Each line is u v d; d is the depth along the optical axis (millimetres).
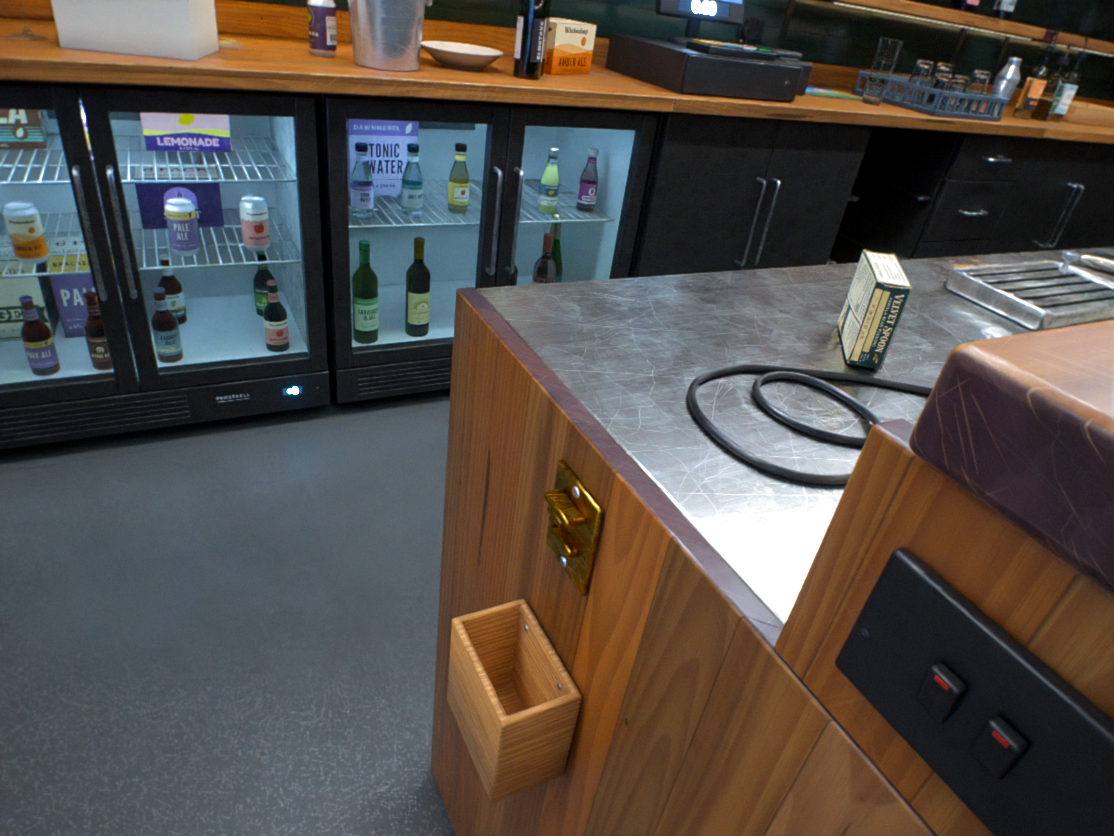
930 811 300
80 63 1321
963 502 267
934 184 2746
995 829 263
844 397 632
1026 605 250
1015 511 241
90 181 1458
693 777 465
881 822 326
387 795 1154
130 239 1551
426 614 1483
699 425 567
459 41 2182
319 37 1704
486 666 703
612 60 2284
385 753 1214
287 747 1199
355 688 1313
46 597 1386
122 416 1749
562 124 1871
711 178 2185
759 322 764
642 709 513
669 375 633
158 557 1513
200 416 1845
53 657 1278
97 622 1355
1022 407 234
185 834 1060
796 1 2656
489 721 593
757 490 502
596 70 2249
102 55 1393
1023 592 251
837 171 2413
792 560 444
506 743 581
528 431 620
